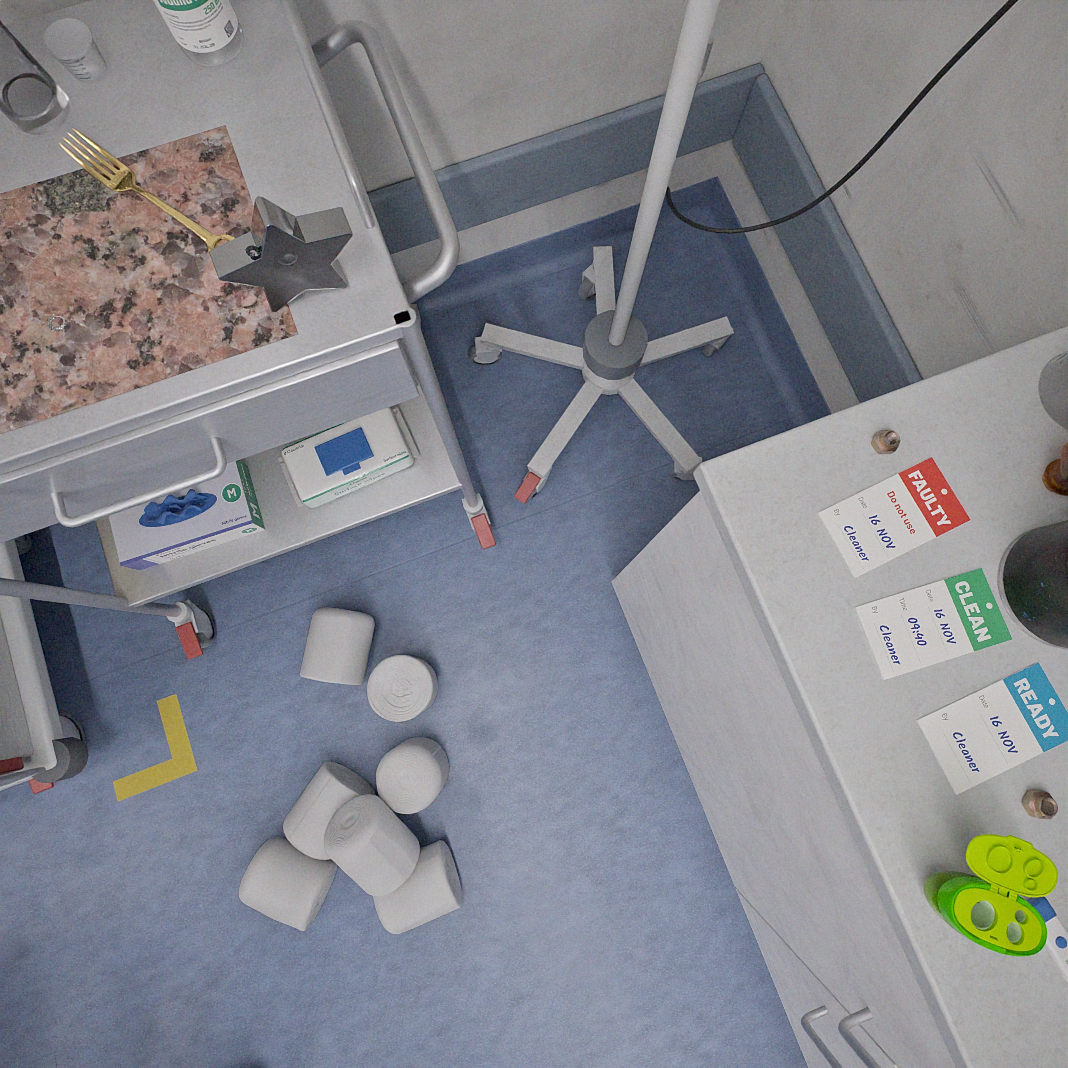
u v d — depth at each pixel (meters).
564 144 1.224
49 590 0.963
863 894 0.615
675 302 1.589
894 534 0.570
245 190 0.657
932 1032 0.577
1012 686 0.549
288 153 0.666
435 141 1.140
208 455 0.723
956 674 0.552
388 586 1.460
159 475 0.726
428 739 1.381
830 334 1.299
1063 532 0.514
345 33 0.740
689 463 1.383
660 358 1.431
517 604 1.456
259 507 1.183
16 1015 1.304
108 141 0.666
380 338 0.641
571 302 1.586
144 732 1.400
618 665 1.435
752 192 1.426
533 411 1.536
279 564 1.466
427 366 0.725
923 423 0.591
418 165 0.700
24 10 0.758
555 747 1.403
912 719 0.545
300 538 1.173
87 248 0.643
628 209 1.525
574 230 1.524
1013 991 0.510
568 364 1.424
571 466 1.514
